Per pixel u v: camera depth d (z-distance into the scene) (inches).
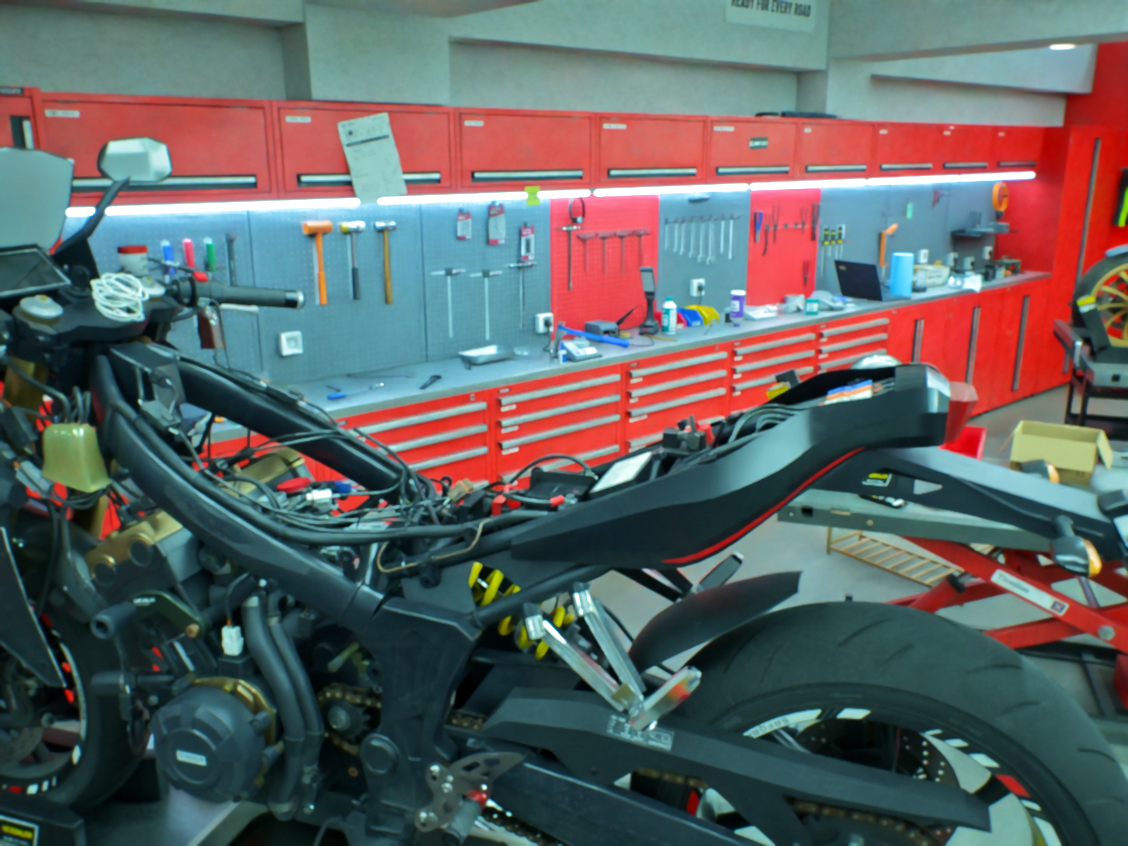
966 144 251.31
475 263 168.42
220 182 125.62
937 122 261.34
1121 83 297.15
